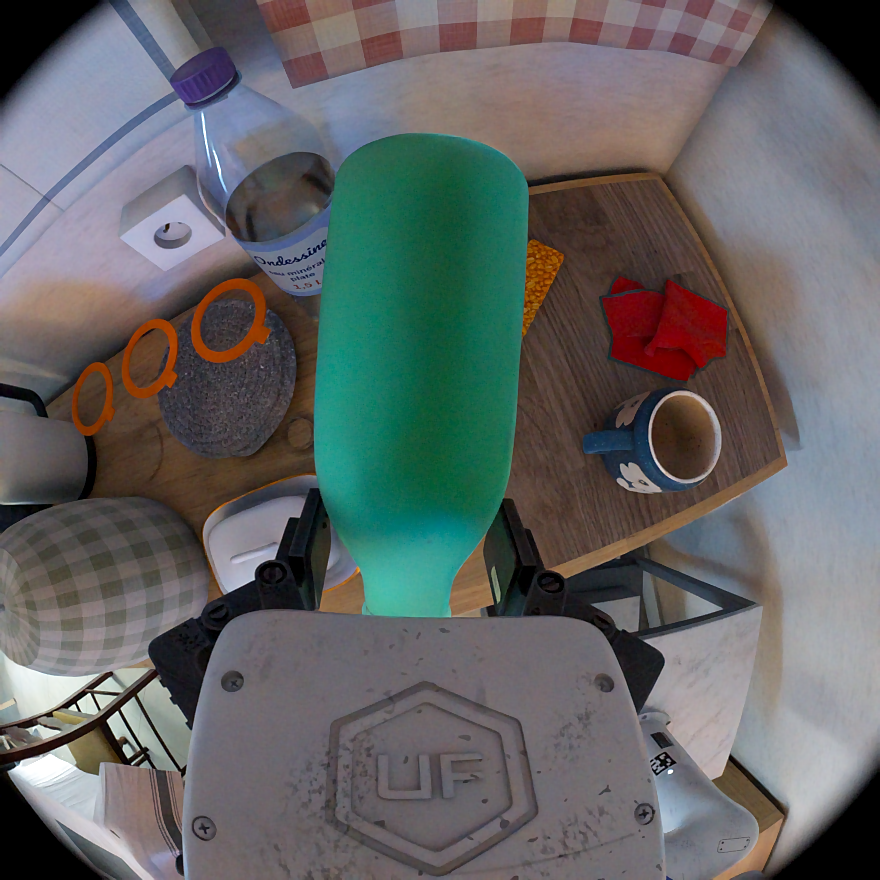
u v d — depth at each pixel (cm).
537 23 15.3
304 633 7.9
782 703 43.0
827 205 21.3
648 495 38.4
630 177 42.4
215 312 39.9
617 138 37.2
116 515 31.8
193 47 10.5
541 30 15.9
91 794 50.3
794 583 42.8
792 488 42.0
